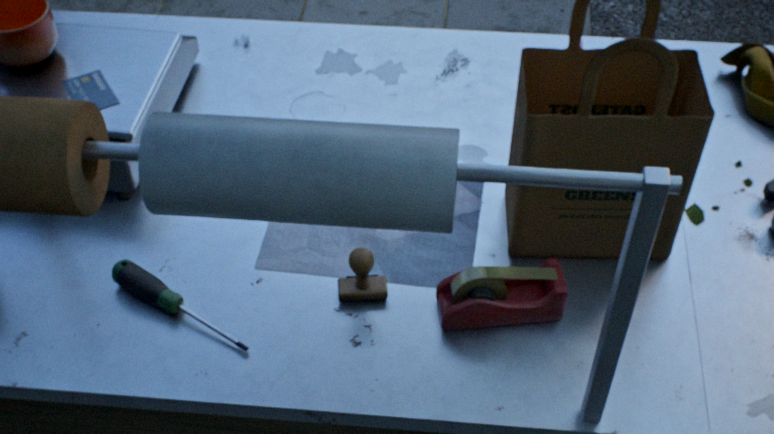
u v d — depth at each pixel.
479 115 1.439
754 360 1.147
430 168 0.806
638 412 1.102
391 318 1.194
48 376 1.144
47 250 1.274
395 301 1.211
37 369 1.151
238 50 1.549
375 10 3.166
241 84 1.493
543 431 1.095
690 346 1.161
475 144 1.398
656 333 1.174
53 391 1.135
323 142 0.817
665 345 1.162
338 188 0.816
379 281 1.210
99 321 1.197
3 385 1.137
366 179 0.811
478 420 1.098
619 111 1.224
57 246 1.279
